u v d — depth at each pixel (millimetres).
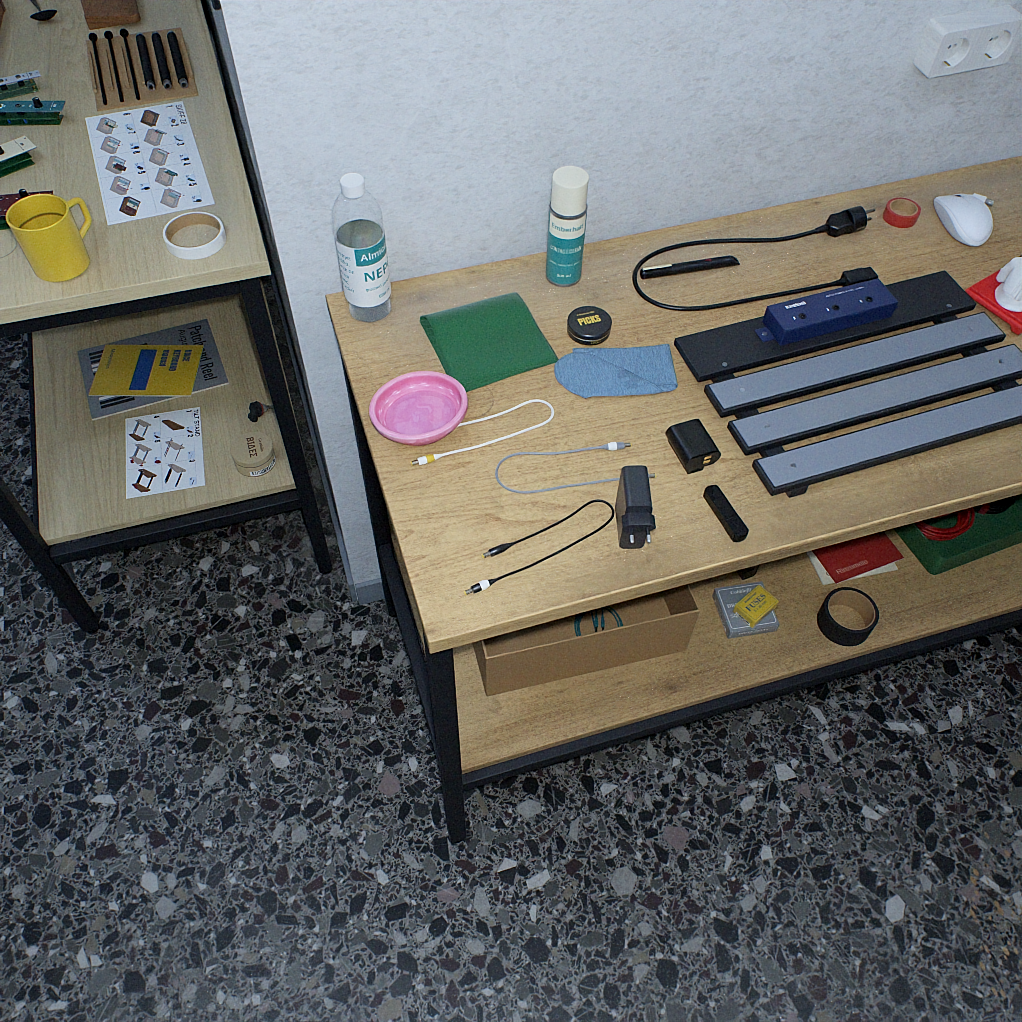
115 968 1626
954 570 1760
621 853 1746
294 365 2368
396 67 1145
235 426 1946
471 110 1219
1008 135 1548
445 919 1676
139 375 2014
